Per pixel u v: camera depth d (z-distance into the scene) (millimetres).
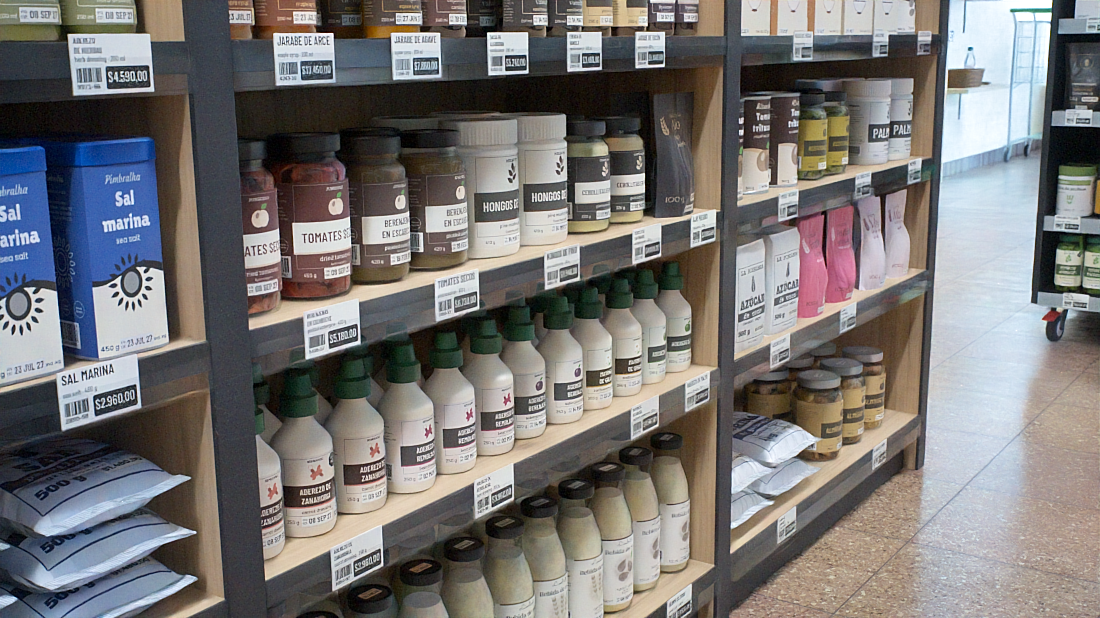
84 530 893
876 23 1963
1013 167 7717
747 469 1794
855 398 2142
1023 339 3362
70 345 869
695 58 1560
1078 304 3233
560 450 1326
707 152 1574
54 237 857
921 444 2359
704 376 1574
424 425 1172
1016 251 4727
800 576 1902
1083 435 2553
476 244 1241
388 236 1108
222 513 944
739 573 1808
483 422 1274
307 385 1068
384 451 1141
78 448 948
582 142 1383
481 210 1234
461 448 1226
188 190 900
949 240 5000
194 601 958
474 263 1222
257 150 973
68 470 901
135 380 861
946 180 7069
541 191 1307
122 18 855
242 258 931
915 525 2094
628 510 1534
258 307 989
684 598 1598
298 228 1033
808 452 2082
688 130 1554
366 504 1129
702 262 1607
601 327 1436
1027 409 2734
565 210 1336
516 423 1331
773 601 1819
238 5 940
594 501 1524
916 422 2325
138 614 938
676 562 1646
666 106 1501
